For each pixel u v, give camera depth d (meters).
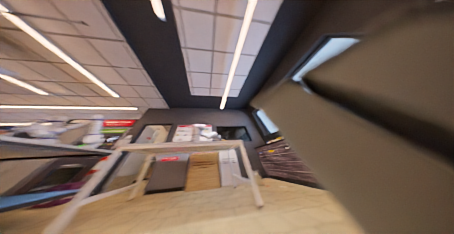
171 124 2.878
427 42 0.192
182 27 1.502
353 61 0.269
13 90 2.306
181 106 3.507
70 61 1.681
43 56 1.689
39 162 1.785
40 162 1.787
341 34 1.260
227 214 0.700
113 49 1.662
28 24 1.277
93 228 0.647
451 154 0.219
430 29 0.196
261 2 1.319
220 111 3.651
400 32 0.224
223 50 1.851
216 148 1.639
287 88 0.408
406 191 0.158
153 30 1.512
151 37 1.591
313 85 0.405
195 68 2.159
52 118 1.540
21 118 3.428
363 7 1.024
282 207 0.743
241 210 0.743
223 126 3.038
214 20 1.453
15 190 1.451
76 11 1.244
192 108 3.622
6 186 1.491
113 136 2.345
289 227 0.525
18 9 1.198
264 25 1.547
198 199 1.041
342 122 0.245
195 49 1.802
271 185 1.385
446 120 0.161
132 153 2.234
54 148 0.885
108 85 2.355
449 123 0.161
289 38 1.738
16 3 1.156
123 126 2.616
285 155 1.500
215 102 3.418
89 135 1.413
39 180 1.568
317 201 0.800
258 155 2.266
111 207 0.993
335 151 0.234
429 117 0.176
